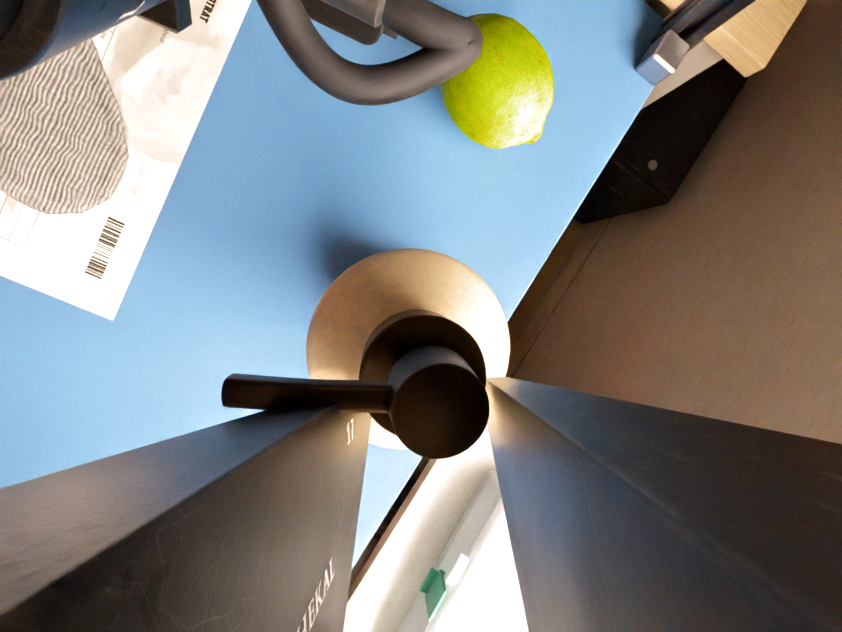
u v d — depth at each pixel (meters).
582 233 1.209
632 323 0.793
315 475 0.055
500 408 0.075
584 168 0.245
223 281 0.223
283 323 0.231
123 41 0.202
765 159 0.711
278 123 0.217
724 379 0.551
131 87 0.205
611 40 0.238
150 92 0.206
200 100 0.210
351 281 0.112
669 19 0.233
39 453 0.221
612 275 0.957
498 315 0.120
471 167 0.235
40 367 0.215
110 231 0.212
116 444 0.226
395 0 0.070
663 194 0.836
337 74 0.074
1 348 0.211
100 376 0.220
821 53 0.731
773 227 0.616
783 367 0.490
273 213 0.223
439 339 0.087
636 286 0.848
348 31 0.111
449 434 0.068
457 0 0.223
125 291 0.217
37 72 0.195
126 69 0.204
